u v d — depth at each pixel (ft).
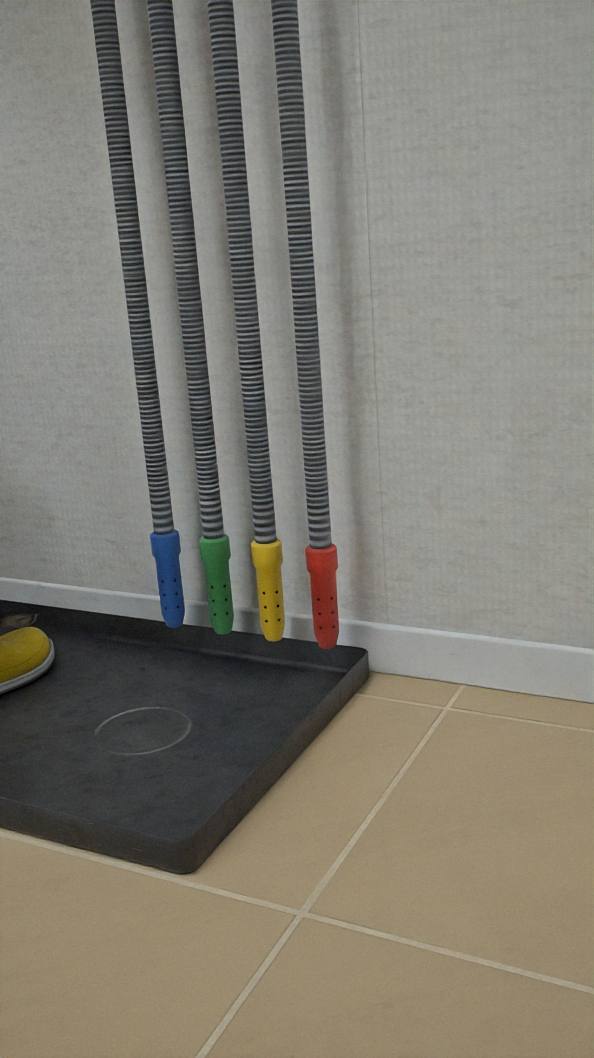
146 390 3.534
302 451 3.554
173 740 3.281
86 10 3.406
